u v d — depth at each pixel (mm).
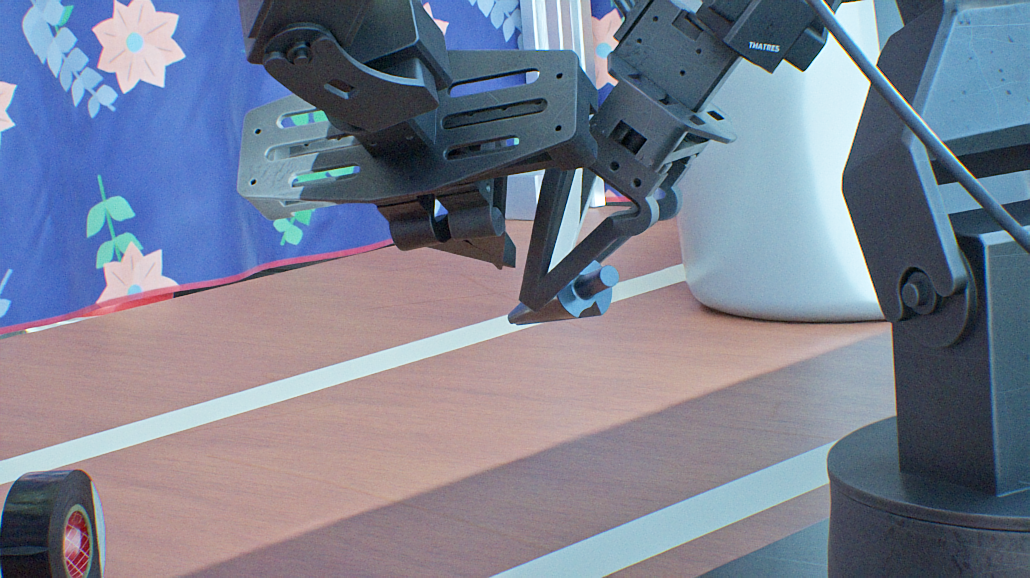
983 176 566
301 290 1615
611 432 1132
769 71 1043
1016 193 1356
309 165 989
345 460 1119
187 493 1080
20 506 874
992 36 544
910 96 535
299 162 991
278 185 990
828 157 1319
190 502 1063
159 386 1328
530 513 999
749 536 939
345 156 984
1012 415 527
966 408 532
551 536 961
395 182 968
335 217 1748
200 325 1511
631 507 995
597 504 1004
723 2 1031
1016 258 524
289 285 1640
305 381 1308
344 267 1700
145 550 989
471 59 981
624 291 1510
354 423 1195
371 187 971
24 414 1281
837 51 1303
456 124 988
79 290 1583
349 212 1755
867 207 541
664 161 1015
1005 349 524
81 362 1418
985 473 530
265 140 1004
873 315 1342
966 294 523
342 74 894
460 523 992
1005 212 493
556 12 1857
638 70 1066
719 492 1007
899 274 535
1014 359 526
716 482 1025
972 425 531
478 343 1378
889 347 1276
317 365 1351
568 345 1351
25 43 1535
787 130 1323
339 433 1176
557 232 1064
